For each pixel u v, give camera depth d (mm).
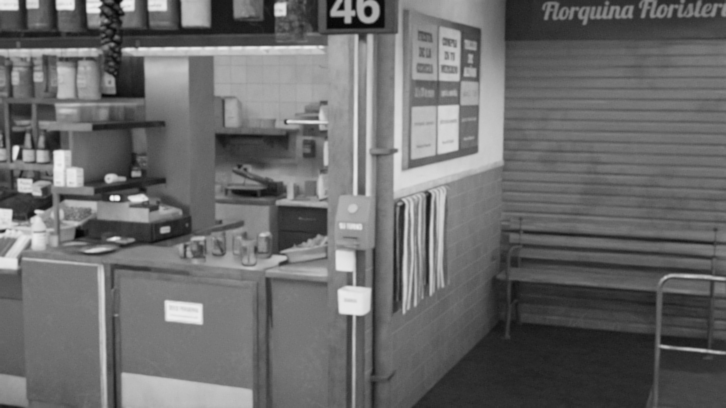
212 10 4971
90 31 5255
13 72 5785
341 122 4260
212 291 4652
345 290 4120
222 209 7504
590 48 6870
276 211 7482
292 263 4569
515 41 7055
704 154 6666
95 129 5072
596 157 6933
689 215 6744
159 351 4800
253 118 7933
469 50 5998
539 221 7048
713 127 6625
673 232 6707
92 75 5616
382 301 4580
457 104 5796
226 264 4651
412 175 5153
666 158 6759
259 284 4530
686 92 6666
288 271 4483
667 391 5075
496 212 7030
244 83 7929
